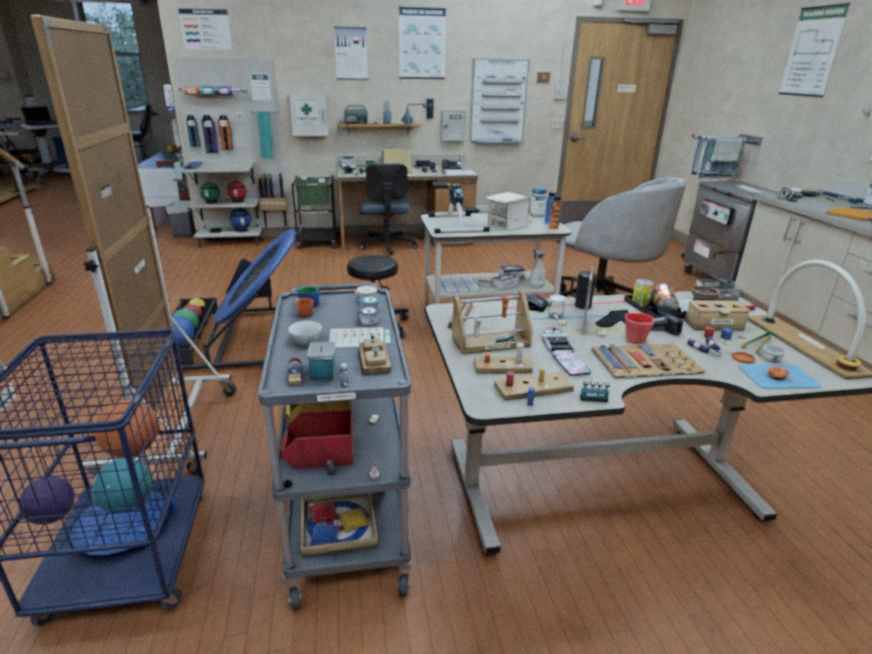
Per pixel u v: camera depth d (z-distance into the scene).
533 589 2.046
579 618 1.942
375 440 2.023
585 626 1.915
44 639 1.841
